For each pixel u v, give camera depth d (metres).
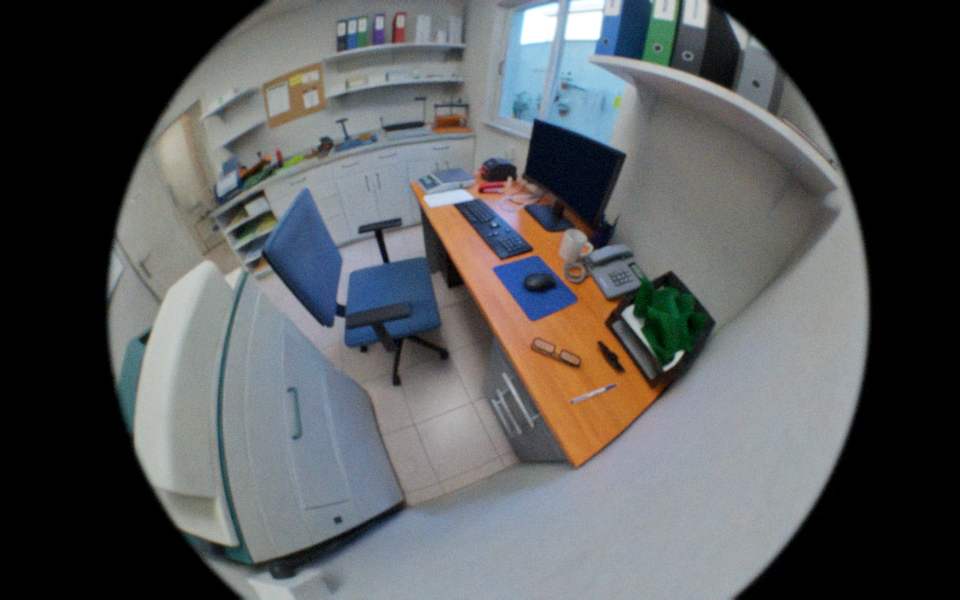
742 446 0.091
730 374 0.232
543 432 0.581
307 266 0.610
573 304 0.661
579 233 0.755
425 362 1.287
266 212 1.469
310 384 0.513
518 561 0.145
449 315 1.505
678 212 0.571
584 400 0.483
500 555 0.172
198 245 1.536
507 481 0.656
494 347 0.740
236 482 0.117
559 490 0.333
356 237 1.829
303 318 1.357
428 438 1.026
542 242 0.840
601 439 0.424
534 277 0.657
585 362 0.545
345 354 1.247
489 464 0.973
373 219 1.788
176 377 0.087
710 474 0.101
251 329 0.312
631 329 0.529
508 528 0.254
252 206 1.058
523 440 0.782
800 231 0.171
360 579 0.130
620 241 0.864
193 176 0.865
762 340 0.193
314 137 1.284
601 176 0.609
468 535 0.276
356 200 1.569
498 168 1.108
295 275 0.531
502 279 0.690
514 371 0.640
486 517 0.351
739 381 0.187
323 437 0.455
